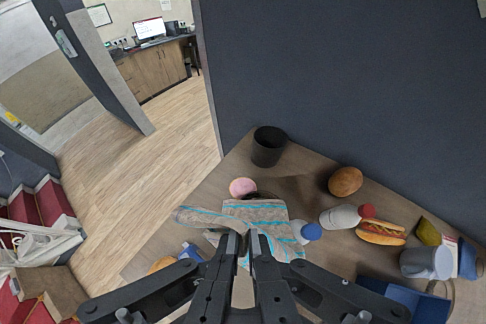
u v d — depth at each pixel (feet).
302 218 1.020
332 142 1.180
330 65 0.708
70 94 6.610
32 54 3.293
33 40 2.879
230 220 0.360
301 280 0.179
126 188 4.133
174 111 6.325
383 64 0.524
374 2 0.313
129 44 5.281
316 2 0.448
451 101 0.391
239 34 0.812
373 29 0.419
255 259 0.230
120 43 4.898
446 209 0.783
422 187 0.864
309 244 0.907
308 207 1.068
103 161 4.732
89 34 1.910
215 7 0.686
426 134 0.611
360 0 0.339
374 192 1.116
